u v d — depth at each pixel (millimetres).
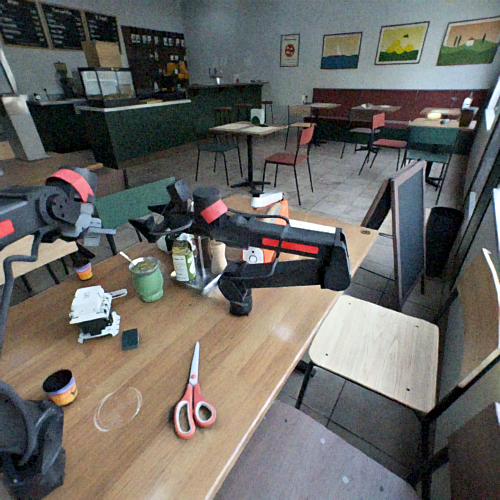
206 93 5656
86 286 898
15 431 391
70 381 558
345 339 1076
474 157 3787
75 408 571
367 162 4757
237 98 6453
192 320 770
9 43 4966
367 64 5707
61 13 5383
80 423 547
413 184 1581
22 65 5177
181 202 663
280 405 865
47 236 564
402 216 1499
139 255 1048
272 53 6616
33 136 2153
